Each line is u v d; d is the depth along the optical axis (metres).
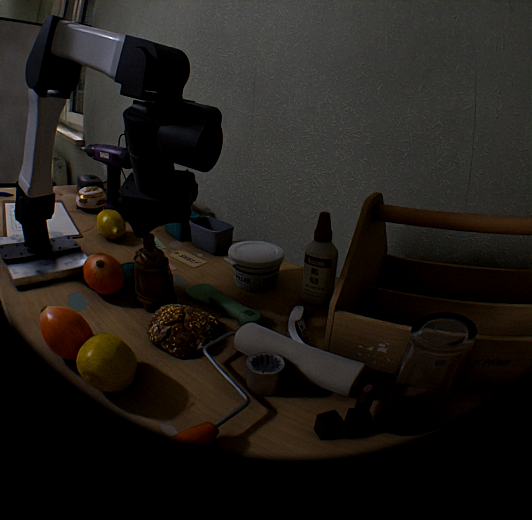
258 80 0.842
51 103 0.433
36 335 0.244
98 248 0.599
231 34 0.910
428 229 0.577
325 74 0.734
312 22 0.761
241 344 0.342
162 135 0.334
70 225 0.666
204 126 0.331
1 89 1.233
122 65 0.350
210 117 0.340
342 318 0.348
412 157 0.612
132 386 0.232
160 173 0.371
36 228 0.442
